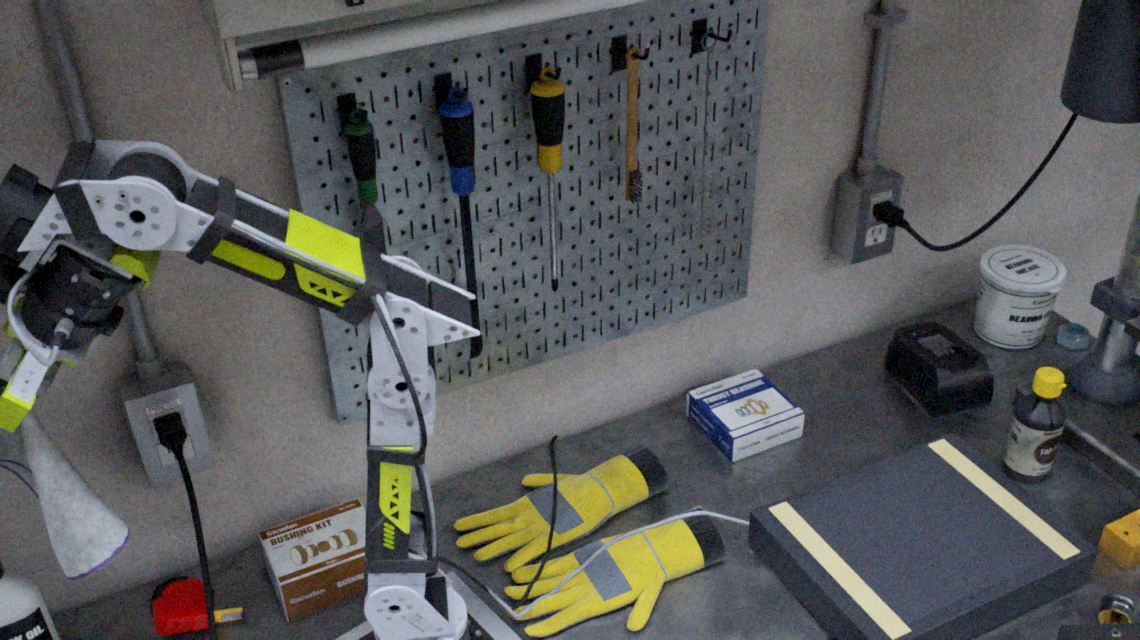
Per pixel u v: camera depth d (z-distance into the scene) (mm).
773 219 1513
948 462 1388
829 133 1481
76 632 1278
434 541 1059
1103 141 1746
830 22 1390
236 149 1132
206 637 1267
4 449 1044
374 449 989
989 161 1650
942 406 1531
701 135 1363
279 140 1147
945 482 1359
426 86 1169
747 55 1334
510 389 1454
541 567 1316
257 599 1310
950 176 1629
